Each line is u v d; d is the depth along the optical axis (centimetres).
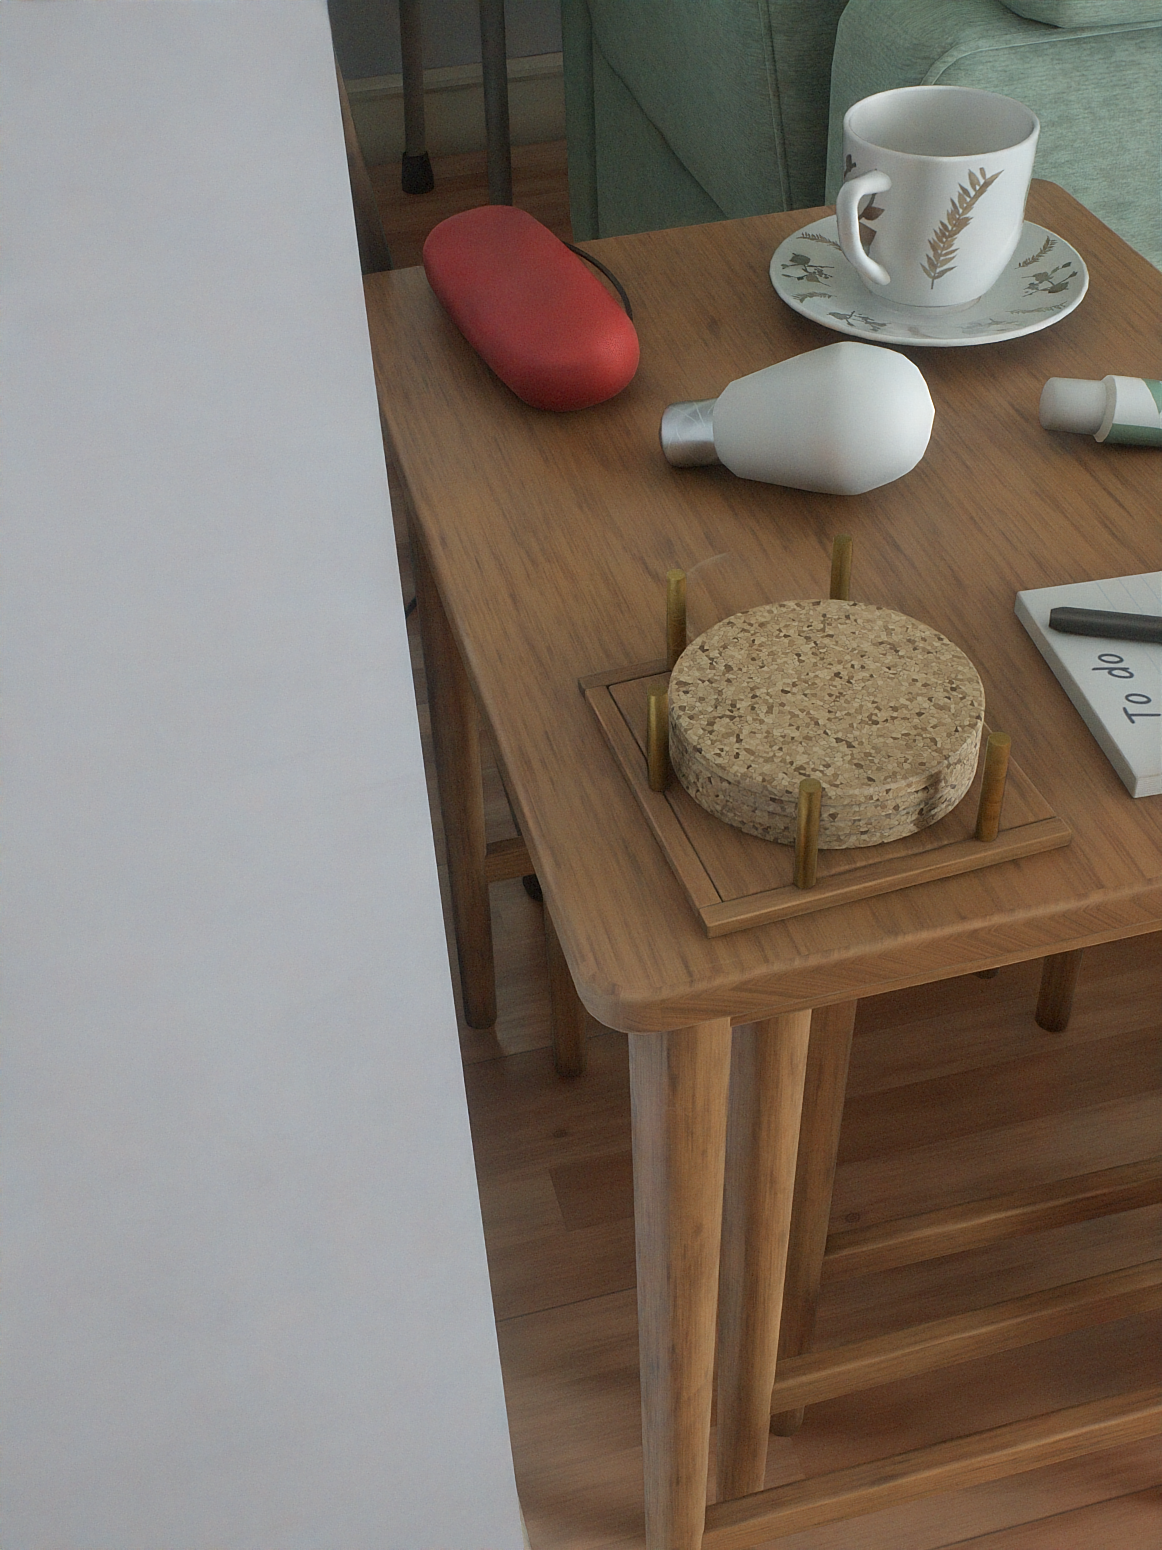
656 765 56.4
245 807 36.0
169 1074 40.3
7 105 26.4
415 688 149.0
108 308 28.8
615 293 85.2
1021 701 60.8
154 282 28.7
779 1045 65.7
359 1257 46.4
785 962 52.2
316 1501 53.6
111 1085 40.1
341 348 30.2
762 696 56.8
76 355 29.1
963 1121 113.1
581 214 169.3
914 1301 103.5
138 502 31.1
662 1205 60.7
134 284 28.6
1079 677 60.2
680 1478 72.7
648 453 74.0
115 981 38.1
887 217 77.2
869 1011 120.3
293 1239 45.2
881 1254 89.0
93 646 32.7
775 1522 78.6
